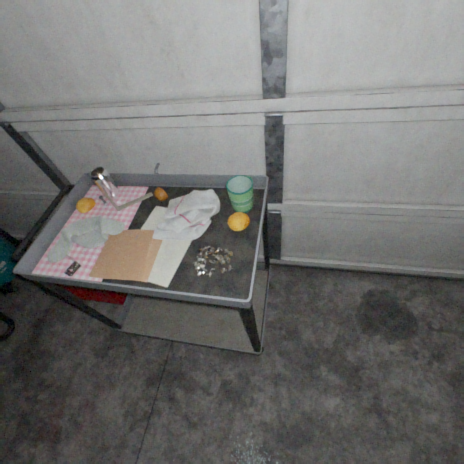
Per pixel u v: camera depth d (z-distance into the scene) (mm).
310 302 1529
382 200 1118
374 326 1401
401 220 1154
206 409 1285
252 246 840
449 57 678
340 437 1150
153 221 966
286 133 941
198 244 875
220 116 900
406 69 717
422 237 1266
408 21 635
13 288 1838
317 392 1261
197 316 1409
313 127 904
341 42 694
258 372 1350
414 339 1336
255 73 795
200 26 721
